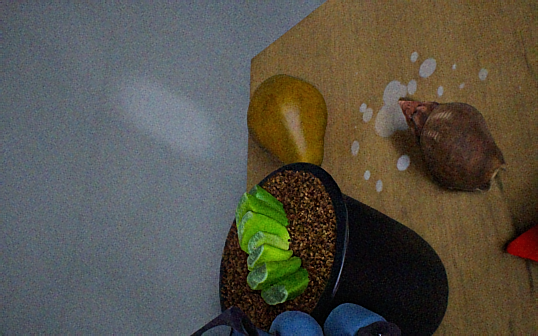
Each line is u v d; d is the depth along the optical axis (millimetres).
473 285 370
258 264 317
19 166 469
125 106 551
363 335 244
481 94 412
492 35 421
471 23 439
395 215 434
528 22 402
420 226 414
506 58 406
